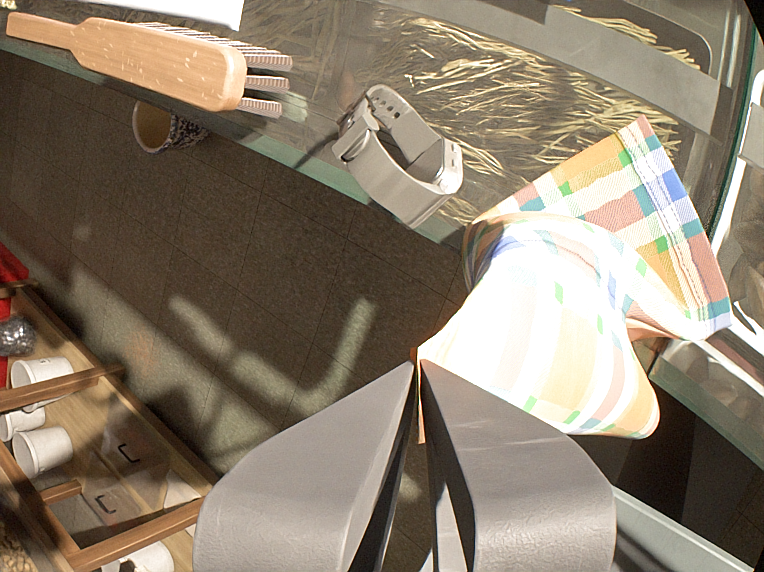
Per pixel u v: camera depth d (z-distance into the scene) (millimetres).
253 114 1617
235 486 76
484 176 1108
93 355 2414
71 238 2525
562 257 168
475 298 142
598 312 174
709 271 173
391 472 108
